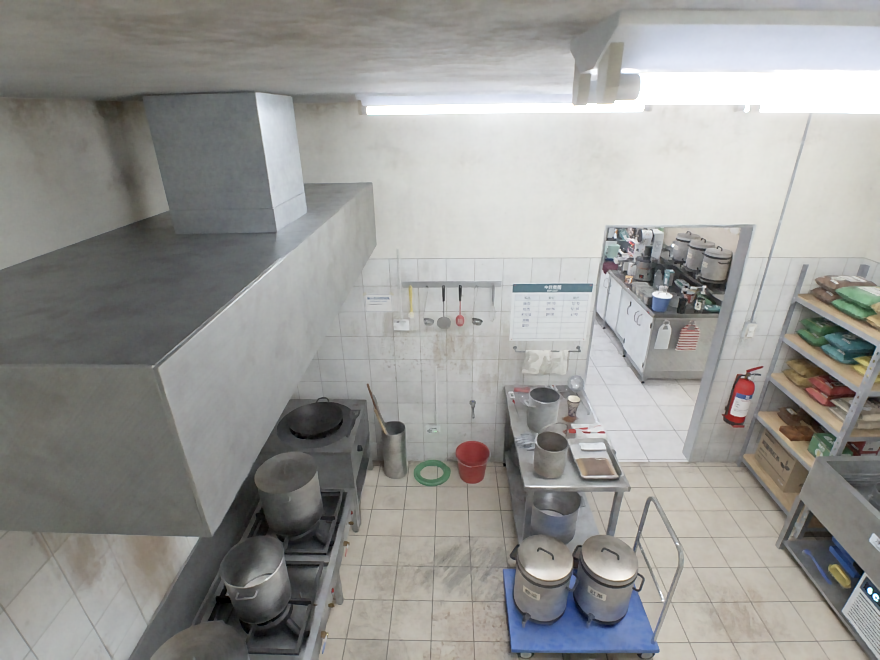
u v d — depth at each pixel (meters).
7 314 1.039
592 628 2.553
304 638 2.419
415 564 3.132
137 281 1.238
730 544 3.221
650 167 2.980
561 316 3.439
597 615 2.496
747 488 3.703
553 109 1.917
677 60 0.486
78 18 0.407
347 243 2.291
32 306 1.082
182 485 0.919
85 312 1.042
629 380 5.249
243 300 1.138
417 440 3.981
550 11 0.431
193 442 0.912
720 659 2.530
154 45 0.569
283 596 2.357
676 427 4.449
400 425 3.870
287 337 1.447
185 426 0.885
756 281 3.291
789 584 2.927
